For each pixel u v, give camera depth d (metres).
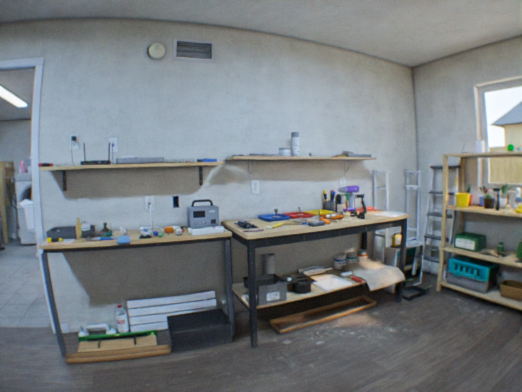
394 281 2.380
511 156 2.073
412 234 3.316
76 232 1.694
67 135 1.915
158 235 1.937
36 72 1.775
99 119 2.004
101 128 2.014
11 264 3.371
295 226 2.097
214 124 2.351
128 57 2.057
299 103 2.643
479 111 2.567
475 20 1.903
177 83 2.219
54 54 1.828
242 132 2.445
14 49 1.689
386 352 1.745
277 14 2.151
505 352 1.435
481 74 2.418
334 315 2.287
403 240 2.452
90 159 1.993
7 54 1.669
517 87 2.158
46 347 1.669
